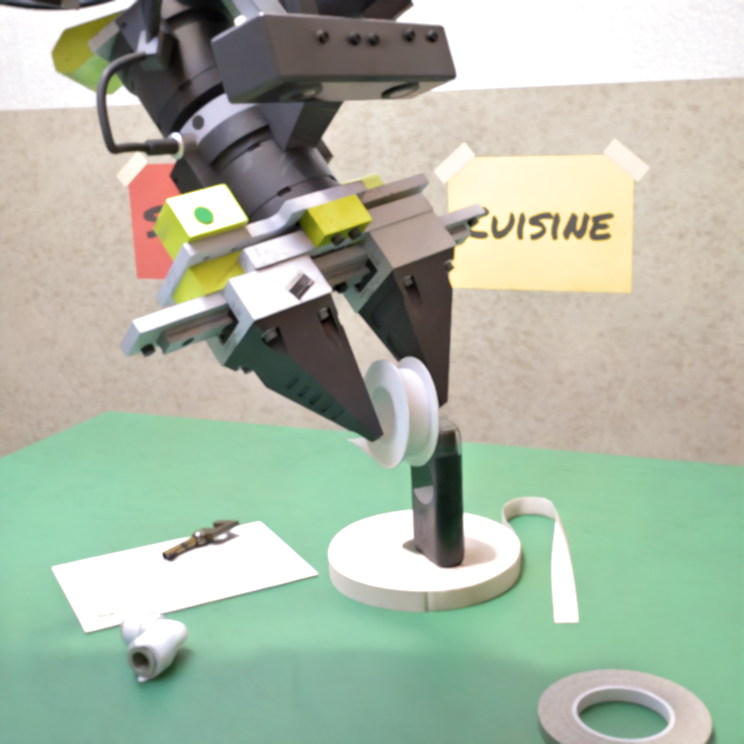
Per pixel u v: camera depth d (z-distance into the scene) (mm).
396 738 542
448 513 694
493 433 1253
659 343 1153
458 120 1179
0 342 1510
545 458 965
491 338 1225
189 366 1395
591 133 1127
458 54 1162
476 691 583
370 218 460
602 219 1144
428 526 709
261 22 386
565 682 574
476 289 1218
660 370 1159
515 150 1163
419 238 484
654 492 870
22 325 1487
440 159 1197
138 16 465
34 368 1497
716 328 1126
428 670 607
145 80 477
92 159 1376
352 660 621
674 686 566
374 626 661
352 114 1225
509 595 696
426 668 609
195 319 425
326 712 568
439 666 611
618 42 1096
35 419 1519
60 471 980
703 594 687
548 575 724
